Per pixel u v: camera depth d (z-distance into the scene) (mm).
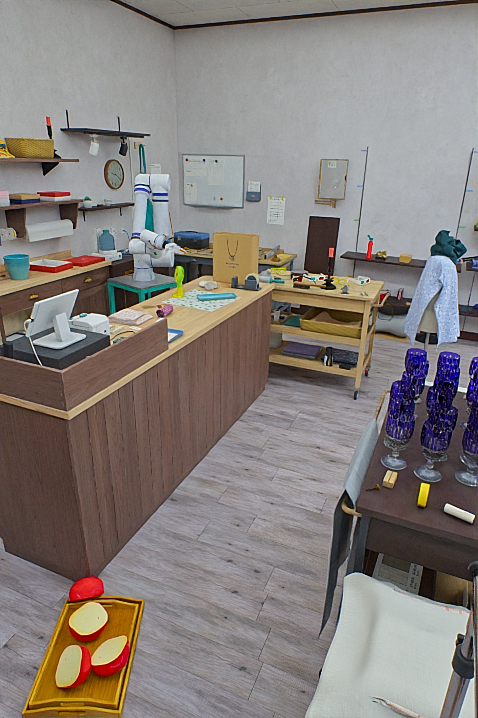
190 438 2750
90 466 1933
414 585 1572
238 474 2882
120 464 2130
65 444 1817
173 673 1761
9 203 3606
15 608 1999
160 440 2428
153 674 1756
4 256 3515
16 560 2236
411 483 1473
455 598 1536
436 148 4671
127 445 2156
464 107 4465
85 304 4094
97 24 4242
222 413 3129
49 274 3728
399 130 4744
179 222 6076
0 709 1635
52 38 3831
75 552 2046
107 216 4803
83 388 1794
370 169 4975
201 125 5530
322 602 2059
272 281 3773
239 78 5180
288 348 4164
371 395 3897
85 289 4053
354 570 1478
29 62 3676
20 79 3630
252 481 2822
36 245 4044
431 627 1193
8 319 3866
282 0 4318
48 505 2004
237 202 5670
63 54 3958
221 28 5075
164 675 1754
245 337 3273
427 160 4738
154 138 5292
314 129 5056
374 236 5193
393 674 1081
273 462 3004
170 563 2239
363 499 1398
